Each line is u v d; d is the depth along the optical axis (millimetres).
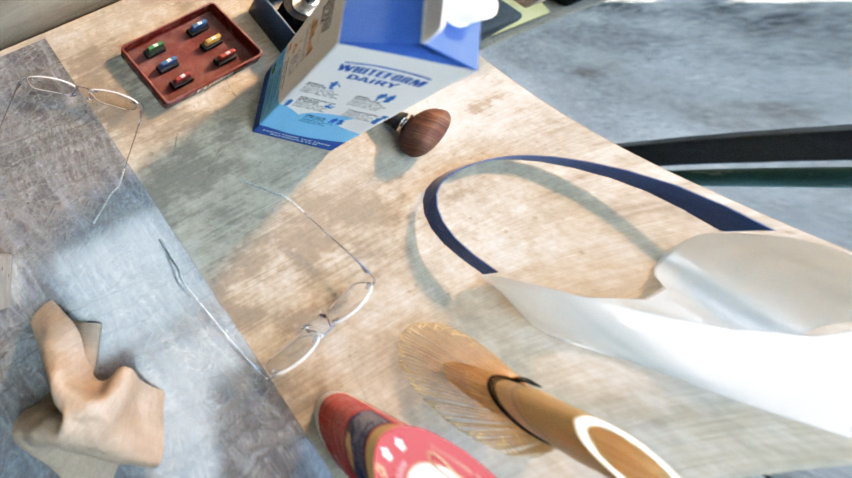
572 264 469
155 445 393
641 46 1543
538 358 441
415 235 477
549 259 470
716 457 429
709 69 1509
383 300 453
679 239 481
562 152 511
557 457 420
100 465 403
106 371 431
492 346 442
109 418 368
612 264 470
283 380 429
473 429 422
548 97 1480
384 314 449
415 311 450
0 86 554
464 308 452
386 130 523
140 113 510
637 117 1452
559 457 421
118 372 390
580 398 433
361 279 461
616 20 1582
